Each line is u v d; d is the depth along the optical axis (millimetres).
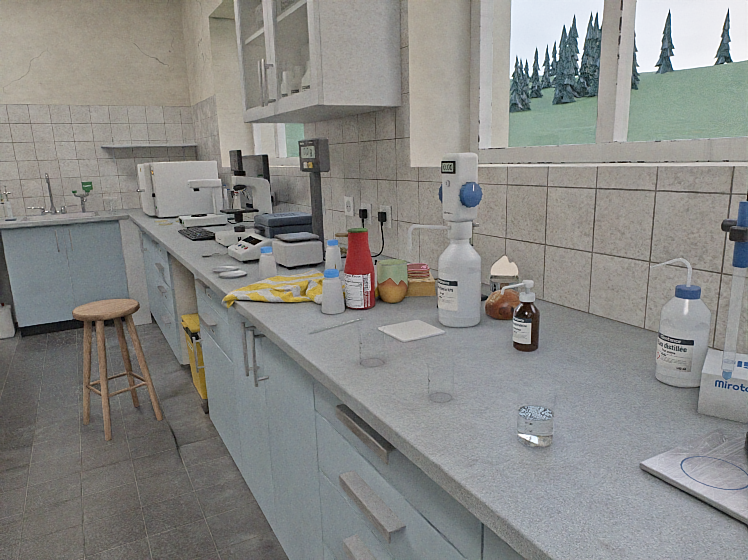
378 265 1468
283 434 1531
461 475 677
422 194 1900
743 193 988
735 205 1003
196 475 2315
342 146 2400
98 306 2673
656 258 1156
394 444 803
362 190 2290
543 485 651
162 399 3073
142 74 4845
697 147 1306
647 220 1162
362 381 971
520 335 1083
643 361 1020
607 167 1231
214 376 2351
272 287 1690
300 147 2046
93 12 4587
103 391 2604
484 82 1959
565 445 738
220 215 3449
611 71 1480
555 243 1397
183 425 2760
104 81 4717
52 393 3204
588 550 543
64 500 2171
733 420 790
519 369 1001
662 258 1144
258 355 1653
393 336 1200
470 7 1937
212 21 4118
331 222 2616
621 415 816
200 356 2986
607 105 1505
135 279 4441
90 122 4724
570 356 1056
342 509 1200
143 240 4245
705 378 800
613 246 1245
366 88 1860
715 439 721
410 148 1927
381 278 1465
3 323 4248
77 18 4542
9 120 4451
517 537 579
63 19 4498
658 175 1127
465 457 717
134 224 4361
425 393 913
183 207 4009
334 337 1215
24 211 4611
